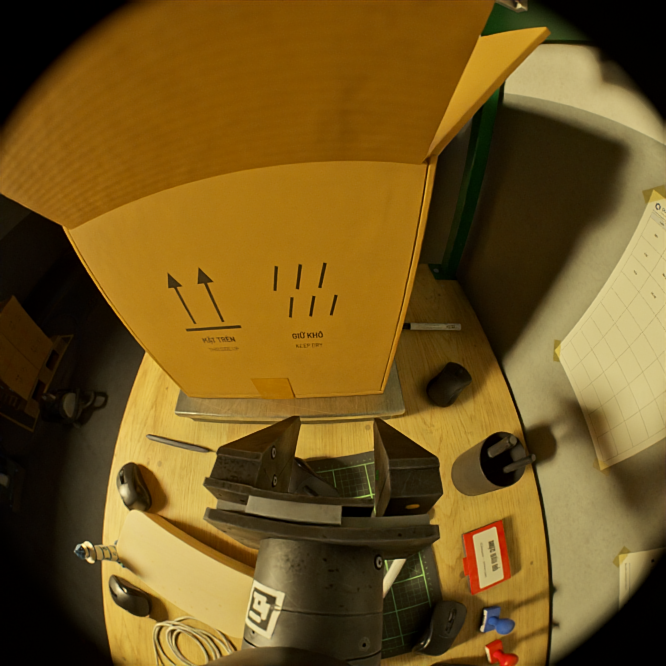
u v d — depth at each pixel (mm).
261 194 141
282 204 148
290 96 77
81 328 1758
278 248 175
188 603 174
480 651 128
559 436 289
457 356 487
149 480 330
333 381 325
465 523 290
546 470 303
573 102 139
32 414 1002
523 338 403
